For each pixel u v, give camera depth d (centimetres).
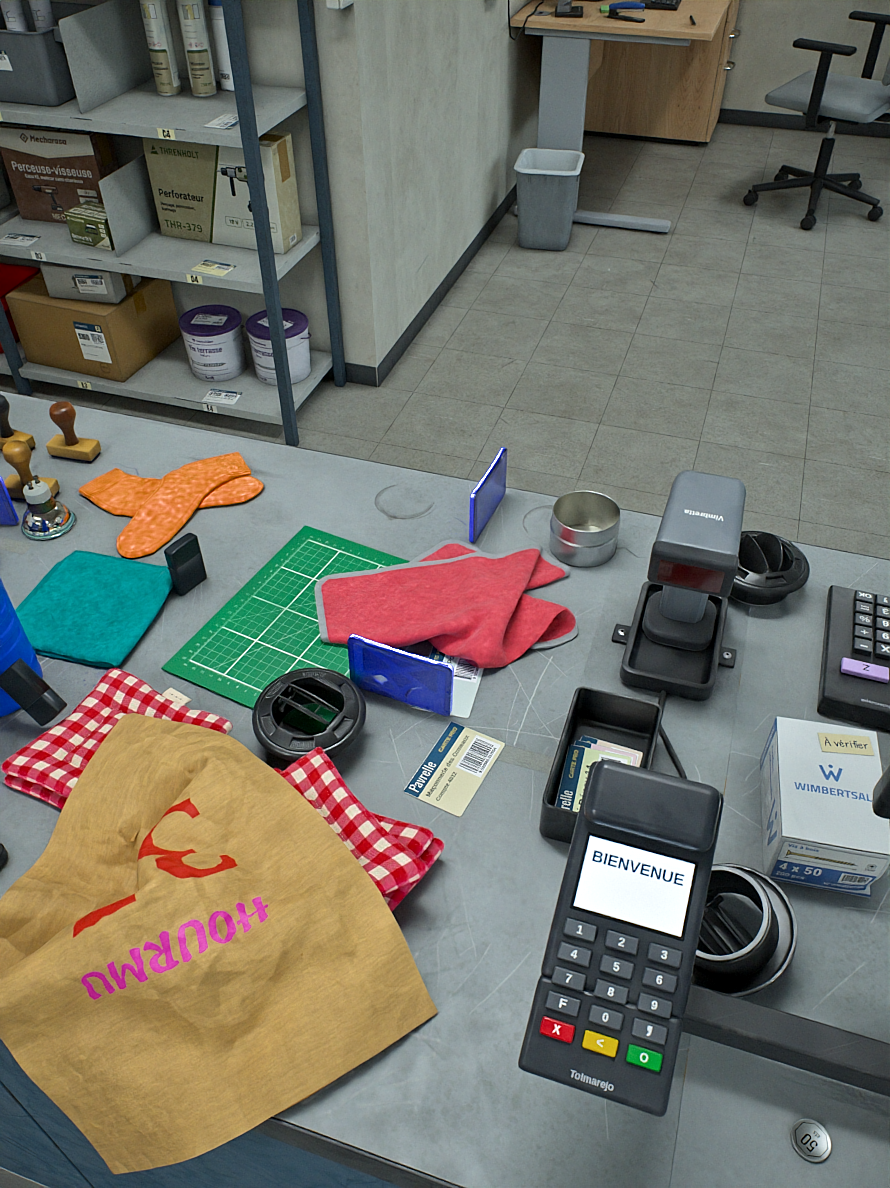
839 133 478.8
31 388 299.4
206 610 94.4
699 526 77.3
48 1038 63.0
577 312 338.7
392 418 288.6
